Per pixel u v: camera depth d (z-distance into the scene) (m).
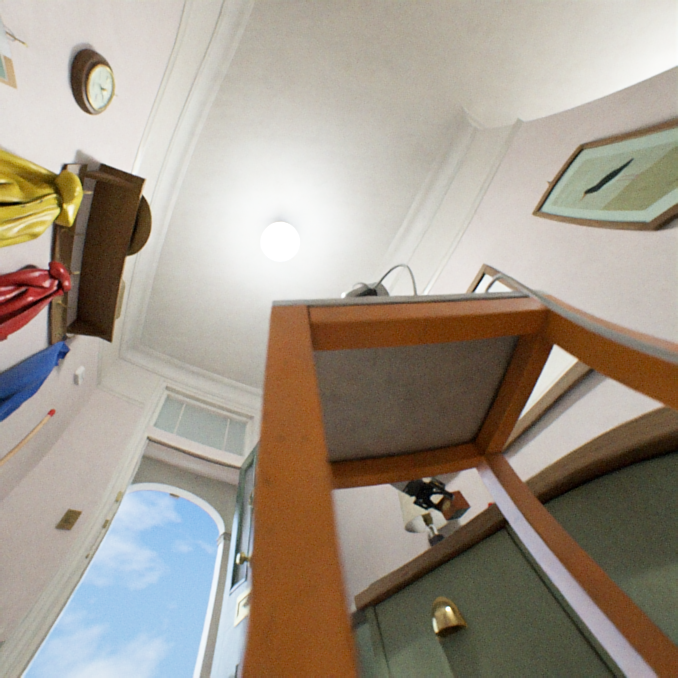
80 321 1.554
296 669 0.075
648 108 0.974
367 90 1.927
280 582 0.090
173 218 2.308
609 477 0.425
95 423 1.968
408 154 2.126
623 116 1.020
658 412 0.397
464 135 1.983
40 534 1.316
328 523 0.112
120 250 1.392
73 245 1.273
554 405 0.860
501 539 0.511
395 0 1.668
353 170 2.184
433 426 0.411
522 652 0.466
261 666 0.076
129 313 2.536
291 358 0.233
